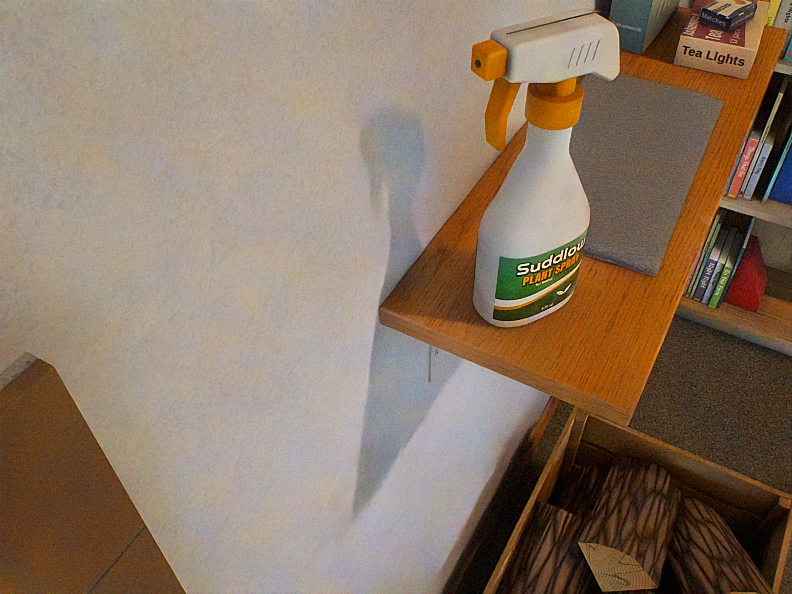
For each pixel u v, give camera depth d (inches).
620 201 24.84
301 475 21.53
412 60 18.31
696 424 68.53
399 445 29.42
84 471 10.36
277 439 19.22
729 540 49.61
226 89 12.50
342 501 25.66
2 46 8.64
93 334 11.76
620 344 20.80
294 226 16.13
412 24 17.63
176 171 12.13
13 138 9.22
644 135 27.50
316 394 20.41
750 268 70.42
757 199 64.78
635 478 53.35
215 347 15.06
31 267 10.19
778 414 69.03
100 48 9.90
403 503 33.33
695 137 27.41
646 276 22.65
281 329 17.28
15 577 9.85
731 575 45.03
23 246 9.94
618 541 47.09
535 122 17.12
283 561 22.71
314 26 14.11
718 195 25.29
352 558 29.26
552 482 58.70
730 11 30.57
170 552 16.38
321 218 17.08
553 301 21.08
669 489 53.54
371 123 17.59
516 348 20.80
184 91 11.63
